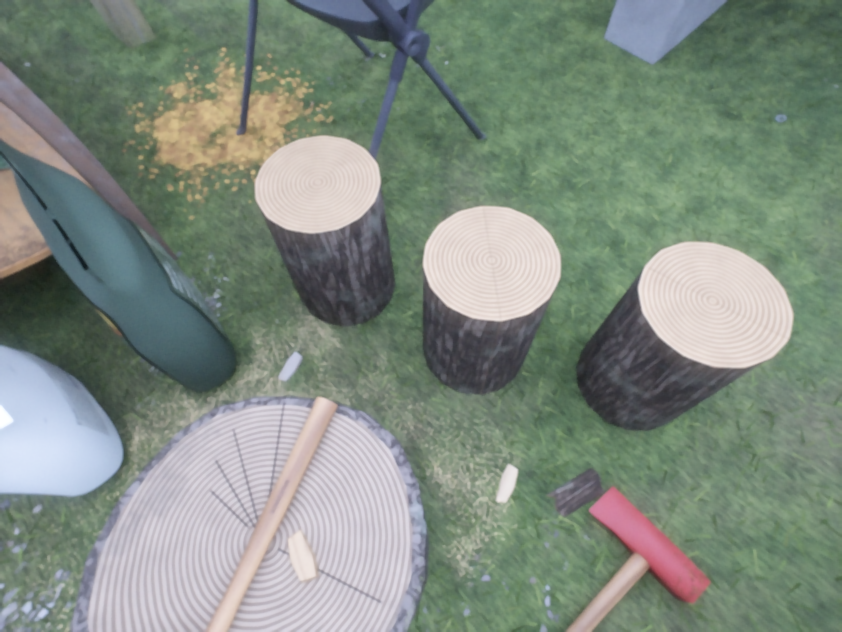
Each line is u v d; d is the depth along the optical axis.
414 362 1.136
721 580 0.942
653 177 1.373
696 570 0.899
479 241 0.848
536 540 0.971
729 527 0.980
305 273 0.988
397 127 1.468
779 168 1.378
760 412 1.078
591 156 1.410
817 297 1.202
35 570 0.967
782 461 1.035
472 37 1.644
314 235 0.866
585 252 1.267
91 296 0.748
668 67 1.565
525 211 1.327
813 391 1.098
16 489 0.863
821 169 1.370
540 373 1.120
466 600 0.923
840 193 1.331
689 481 1.018
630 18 1.533
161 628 0.622
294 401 0.746
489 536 0.975
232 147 1.437
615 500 0.971
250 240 1.293
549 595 0.930
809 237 1.275
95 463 0.944
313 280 1.007
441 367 1.036
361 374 1.127
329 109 1.503
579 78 1.552
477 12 1.700
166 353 0.893
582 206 1.332
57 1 1.681
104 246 0.756
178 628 0.621
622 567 0.923
